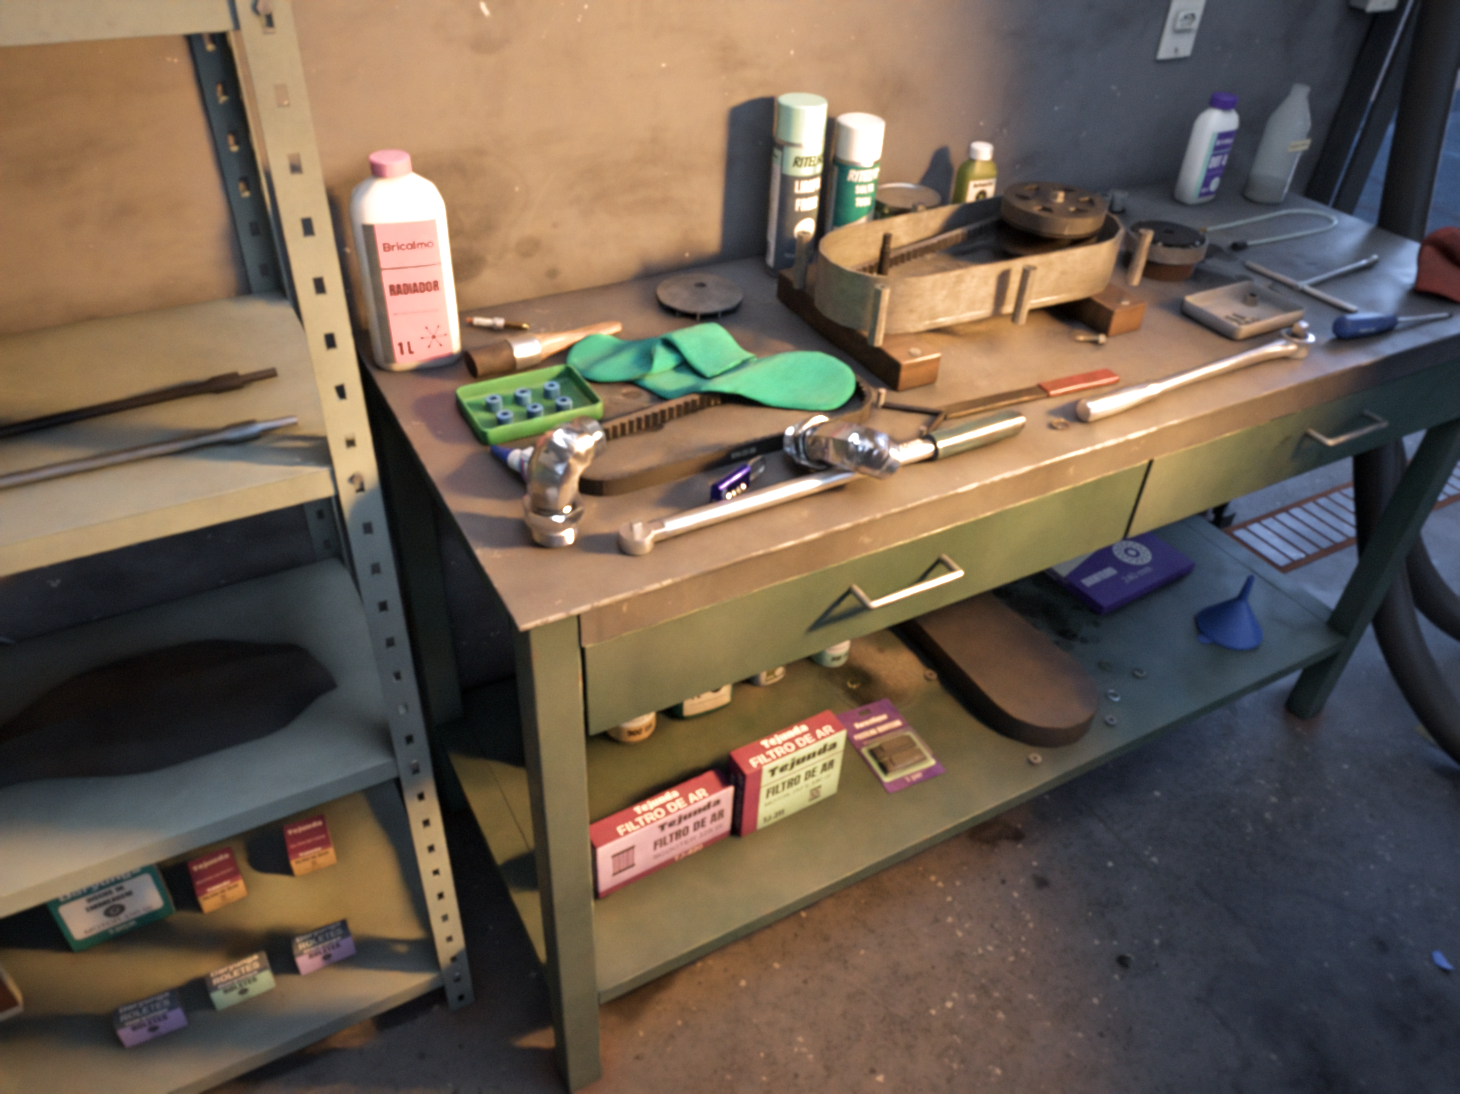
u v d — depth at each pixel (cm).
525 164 133.3
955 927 172.0
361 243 117.2
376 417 138.0
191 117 112.9
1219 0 174.4
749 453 115.4
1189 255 154.6
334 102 118.8
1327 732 209.3
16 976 148.0
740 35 137.6
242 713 124.8
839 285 130.6
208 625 139.2
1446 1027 162.6
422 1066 150.9
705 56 136.8
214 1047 141.6
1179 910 176.4
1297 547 255.9
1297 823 191.5
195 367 111.8
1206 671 189.2
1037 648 184.7
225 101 113.3
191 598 143.1
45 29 70.9
